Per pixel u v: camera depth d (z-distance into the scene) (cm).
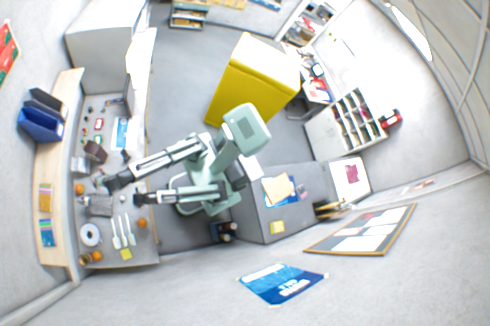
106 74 107.0
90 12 66.3
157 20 298.7
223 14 342.9
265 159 287.3
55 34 46.8
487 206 24.9
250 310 50.2
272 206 165.5
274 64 176.0
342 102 279.0
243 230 191.9
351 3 217.6
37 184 47.3
